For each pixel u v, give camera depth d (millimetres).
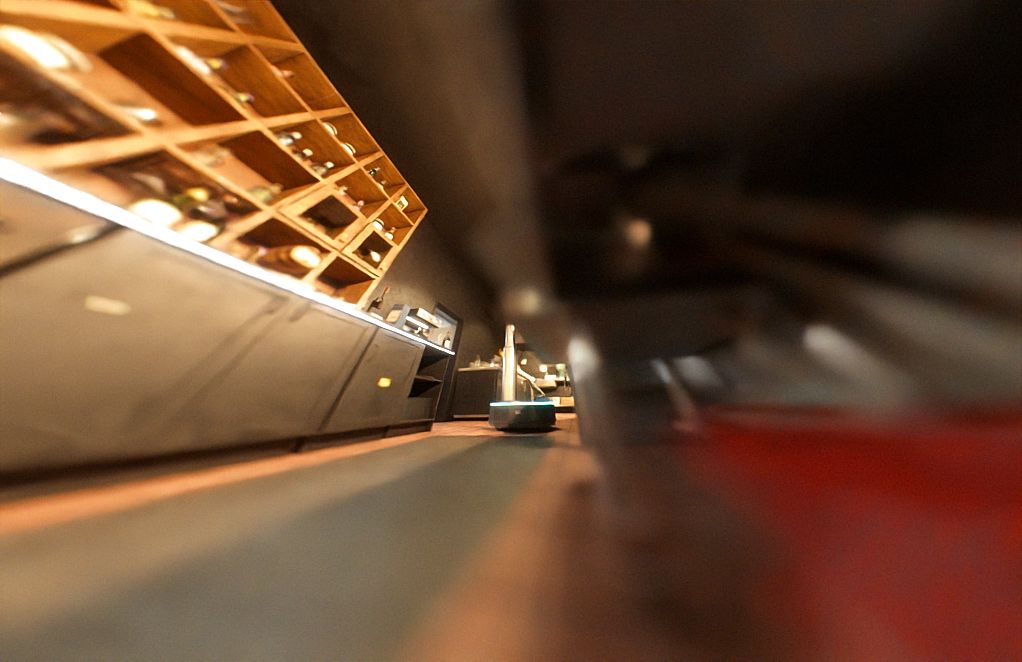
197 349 658
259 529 326
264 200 1071
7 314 439
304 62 1409
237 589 216
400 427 1420
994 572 56
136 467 566
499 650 160
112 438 513
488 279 4664
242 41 1060
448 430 1691
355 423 1077
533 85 267
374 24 1539
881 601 70
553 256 510
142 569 248
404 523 334
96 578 238
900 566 61
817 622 91
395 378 1380
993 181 231
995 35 217
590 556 256
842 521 77
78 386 490
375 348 1268
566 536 296
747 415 626
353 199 1884
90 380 504
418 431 1571
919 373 304
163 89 928
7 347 434
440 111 2000
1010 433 141
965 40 232
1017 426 140
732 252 263
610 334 552
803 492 86
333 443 1022
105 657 159
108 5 735
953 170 252
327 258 1273
